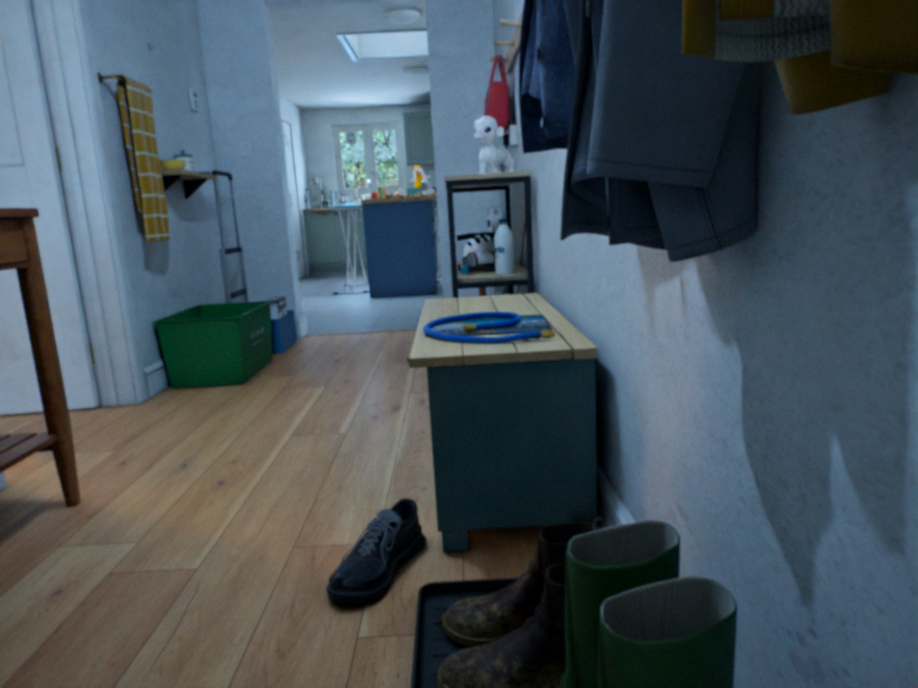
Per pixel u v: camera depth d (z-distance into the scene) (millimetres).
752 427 732
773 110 645
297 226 8634
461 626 1128
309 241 9109
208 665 1128
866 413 525
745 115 651
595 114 662
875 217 500
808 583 630
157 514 1738
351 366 3342
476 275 2545
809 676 639
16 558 1543
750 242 711
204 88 3893
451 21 3863
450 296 4191
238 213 4071
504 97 2869
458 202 4073
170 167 3127
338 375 3166
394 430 2307
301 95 8193
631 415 1248
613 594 705
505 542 1487
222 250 3634
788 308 638
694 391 906
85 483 1982
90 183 2659
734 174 661
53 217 2638
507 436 1398
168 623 1255
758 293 699
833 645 593
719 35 406
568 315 1876
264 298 4179
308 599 1308
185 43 3641
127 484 1955
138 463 2126
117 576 1437
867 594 538
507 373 1370
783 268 644
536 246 2490
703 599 647
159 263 3159
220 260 3646
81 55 2567
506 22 2395
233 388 3031
